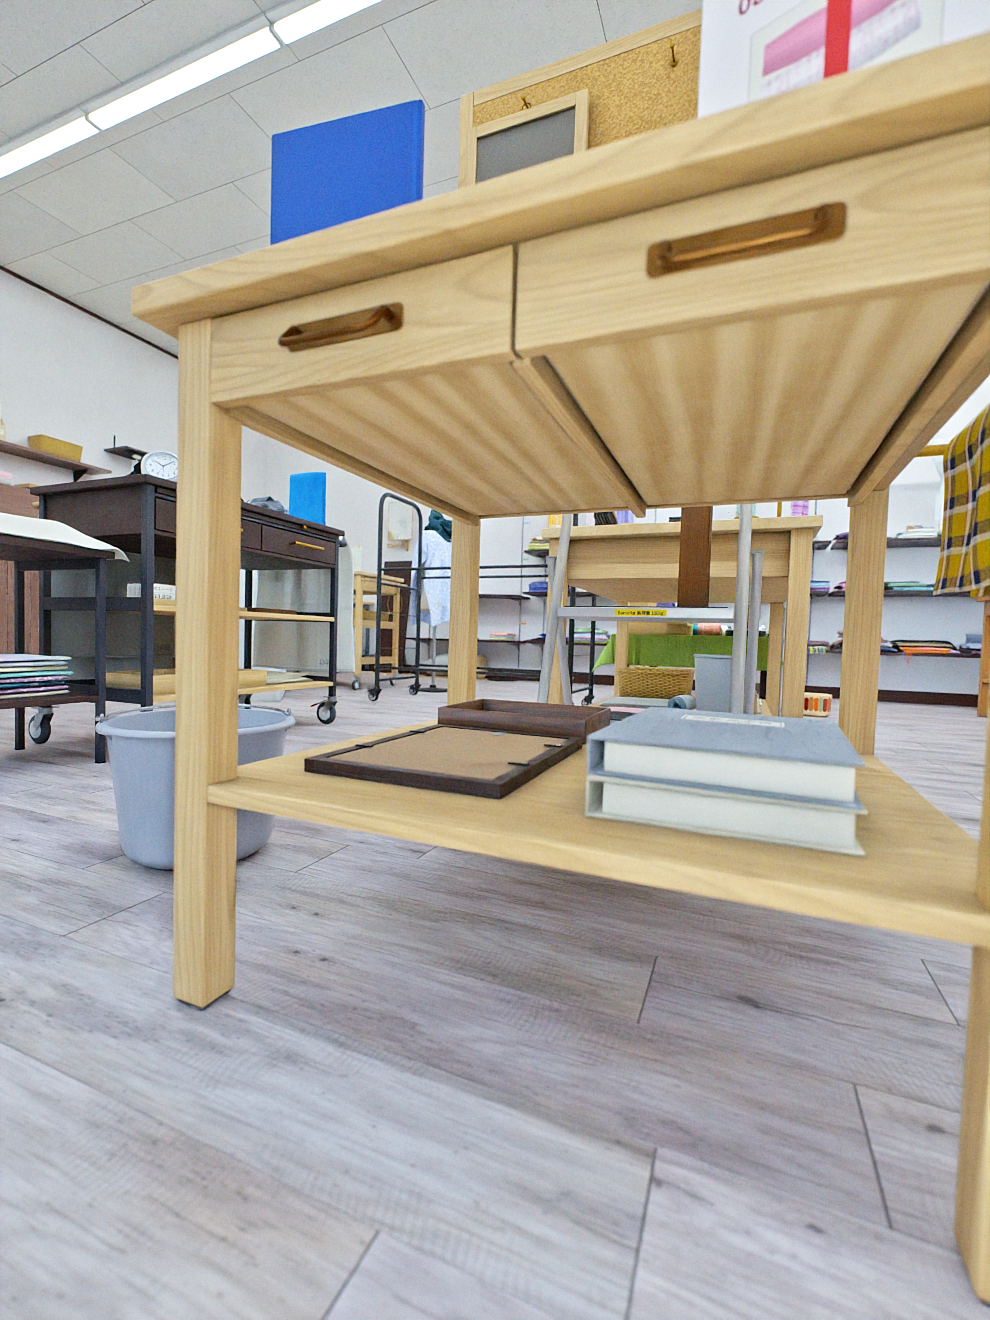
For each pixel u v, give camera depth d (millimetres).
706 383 537
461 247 478
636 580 1822
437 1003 653
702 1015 646
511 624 5883
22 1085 519
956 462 777
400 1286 368
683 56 1046
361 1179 439
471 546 1184
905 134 361
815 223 357
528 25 2640
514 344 479
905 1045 607
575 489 927
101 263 4463
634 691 2429
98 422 5259
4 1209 409
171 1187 429
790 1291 372
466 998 664
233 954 661
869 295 383
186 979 633
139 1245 388
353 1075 543
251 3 2582
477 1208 420
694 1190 439
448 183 3573
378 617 3570
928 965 763
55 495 1942
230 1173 441
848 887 402
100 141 3341
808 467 778
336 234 496
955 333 451
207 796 616
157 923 811
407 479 898
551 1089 533
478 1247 393
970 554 704
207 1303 355
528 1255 389
